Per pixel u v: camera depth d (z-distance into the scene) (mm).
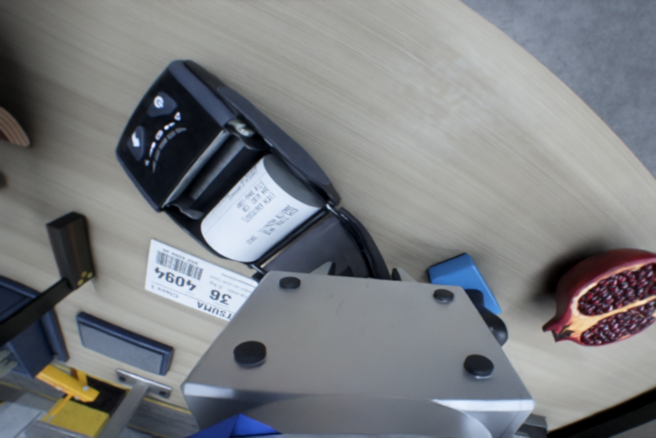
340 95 139
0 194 170
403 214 186
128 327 275
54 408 1267
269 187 125
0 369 247
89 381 1481
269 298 74
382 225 191
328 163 164
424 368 56
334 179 170
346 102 142
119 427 297
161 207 145
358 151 159
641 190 168
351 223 140
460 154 159
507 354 289
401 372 54
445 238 197
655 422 322
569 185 169
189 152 118
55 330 277
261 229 139
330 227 152
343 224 146
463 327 72
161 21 111
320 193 146
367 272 142
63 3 104
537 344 278
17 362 258
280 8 111
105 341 273
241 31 117
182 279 223
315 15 114
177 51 121
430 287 92
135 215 186
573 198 174
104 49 117
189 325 267
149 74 127
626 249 166
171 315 258
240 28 116
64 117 138
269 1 109
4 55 116
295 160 126
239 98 121
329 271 136
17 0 104
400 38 121
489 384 53
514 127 148
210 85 109
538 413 397
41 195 172
